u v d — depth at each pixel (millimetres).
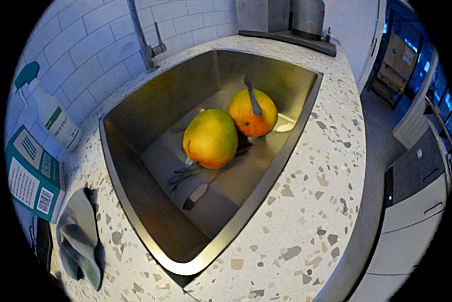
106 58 224
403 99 1810
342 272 375
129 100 264
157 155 364
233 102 312
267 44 398
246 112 288
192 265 70
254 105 256
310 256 63
